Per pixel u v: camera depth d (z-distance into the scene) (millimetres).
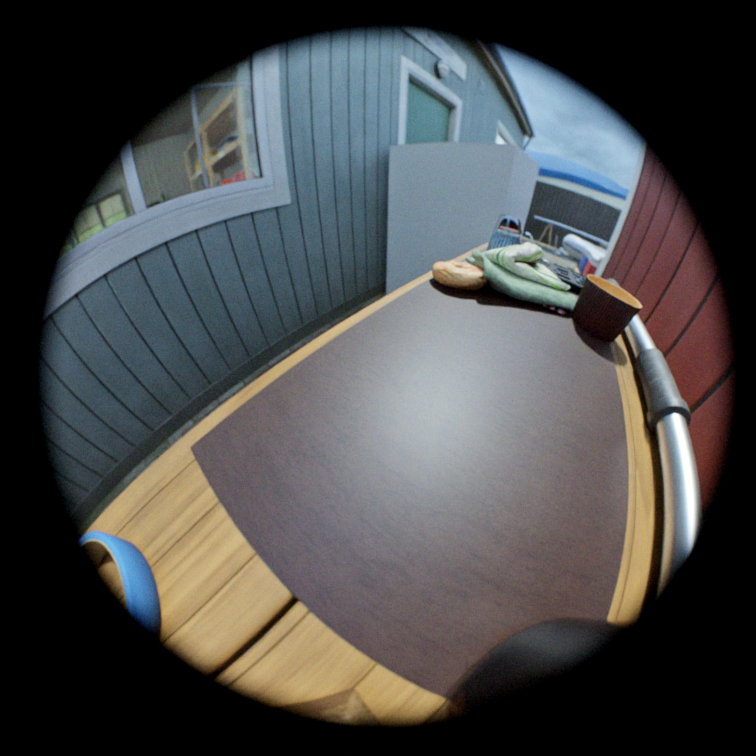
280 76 479
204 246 778
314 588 86
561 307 290
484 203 1040
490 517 114
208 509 109
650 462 125
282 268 1201
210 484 119
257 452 139
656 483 111
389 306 280
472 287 307
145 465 837
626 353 242
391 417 164
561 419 163
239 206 803
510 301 311
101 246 392
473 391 184
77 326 413
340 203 1267
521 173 883
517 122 2796
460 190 1090
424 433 155
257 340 1295
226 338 1107
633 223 428
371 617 78
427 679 53
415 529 111
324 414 165
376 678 55
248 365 1310
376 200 1494
